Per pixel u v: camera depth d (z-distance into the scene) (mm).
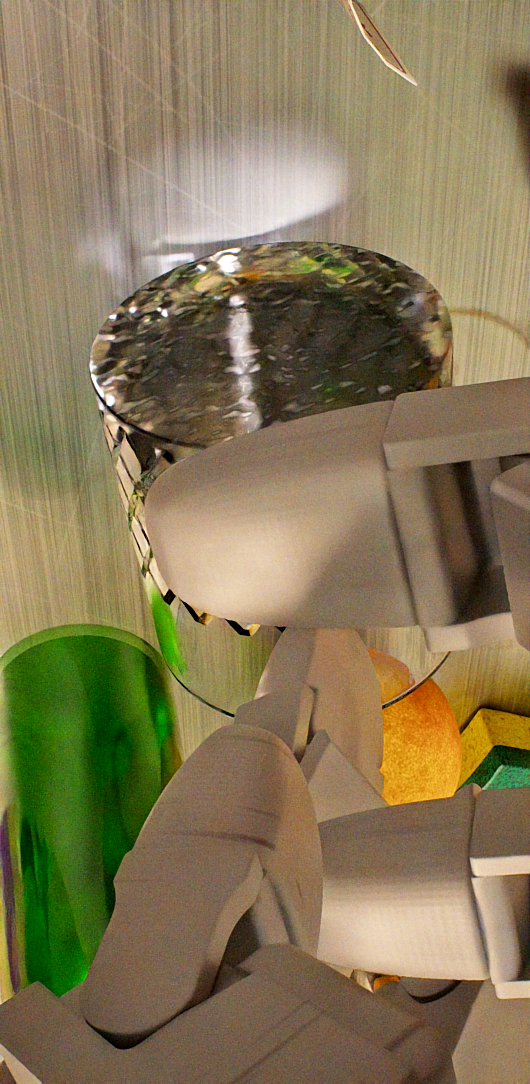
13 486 389
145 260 348
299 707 228
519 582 141
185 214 341
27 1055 115
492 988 236
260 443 157
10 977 560
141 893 132
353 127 333
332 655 245
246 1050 111
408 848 176
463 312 376
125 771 480
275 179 339
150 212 339
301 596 155
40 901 526
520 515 135
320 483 149
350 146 336
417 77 326
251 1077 108
